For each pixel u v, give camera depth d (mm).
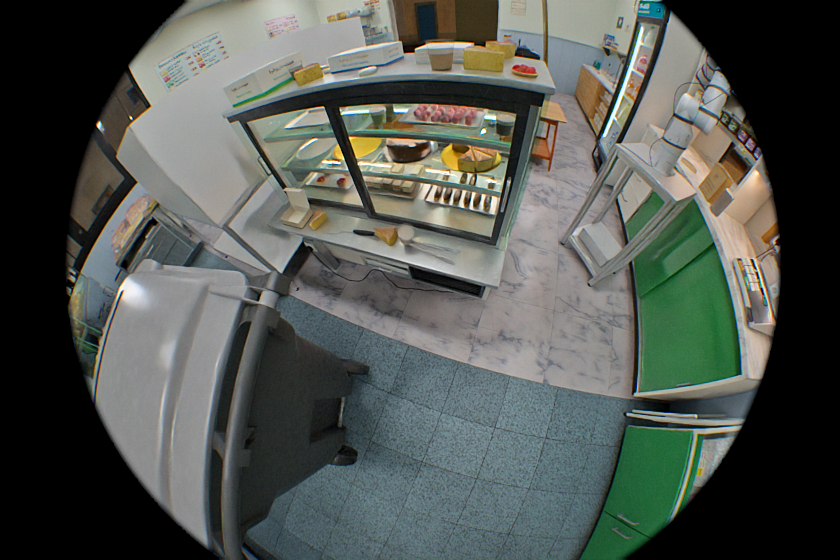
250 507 290
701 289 648
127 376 252
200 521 142
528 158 558
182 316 365
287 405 560
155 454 184
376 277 1645
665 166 683
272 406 492
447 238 947
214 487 219
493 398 1154
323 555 633
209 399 299
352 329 1457
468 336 1365
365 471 981
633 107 1177
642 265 1214
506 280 1532
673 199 635
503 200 642
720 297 510
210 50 1778
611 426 925
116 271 1567
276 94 559
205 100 589
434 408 1162
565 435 967
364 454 1038
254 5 1864
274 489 401
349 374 1171
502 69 388
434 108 748
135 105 2540
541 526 681
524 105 408
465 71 400
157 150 477
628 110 1428
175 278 414
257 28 2269
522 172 630
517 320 1380
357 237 1000
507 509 786
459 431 1078
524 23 2626
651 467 503
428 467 980
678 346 722
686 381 585
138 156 494
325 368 840
